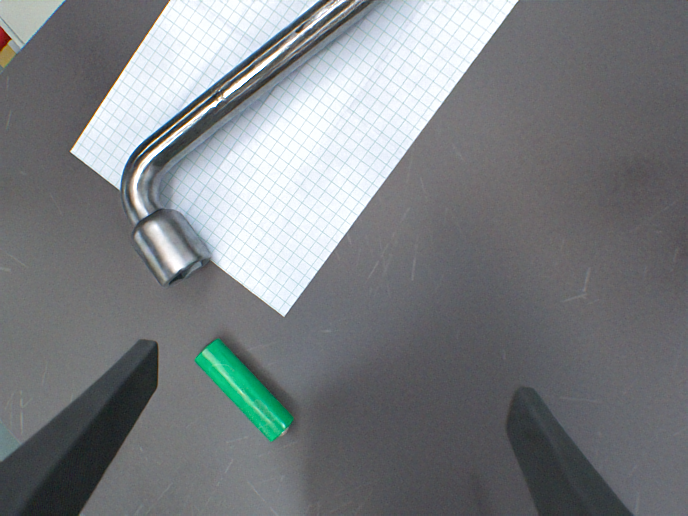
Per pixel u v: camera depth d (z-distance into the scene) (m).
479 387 0.218
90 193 0.231
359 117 0.217
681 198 0.206
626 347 0.211
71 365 0.237
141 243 0.205
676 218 0.207
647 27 0.204
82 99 0.230
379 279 0.220
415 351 0.220
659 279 0.208
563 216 0.211
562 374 0.214
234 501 0.232
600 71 0.207
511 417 0.099
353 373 0.223
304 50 0.201
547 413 0.090
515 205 0.213
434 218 0.216
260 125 0.222
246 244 0.225
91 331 0.235
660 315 0.209
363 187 0.219
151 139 0.207
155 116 0.226
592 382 0.213
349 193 0.219
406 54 0.214
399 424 0.223
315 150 0.220
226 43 0.221
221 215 0.225
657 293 0.209
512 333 0.216
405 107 0.215
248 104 0.209
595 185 0.209
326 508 0.228
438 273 0.217
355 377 0.223
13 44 0.645
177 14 0.223
